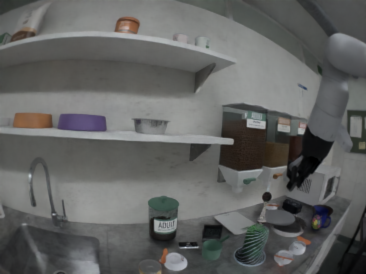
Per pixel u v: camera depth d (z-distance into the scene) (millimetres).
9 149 484
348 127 1472
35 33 392
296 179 323
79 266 495
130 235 664
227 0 927
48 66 554
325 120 227
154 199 723
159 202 697
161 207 650
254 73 1003
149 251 570
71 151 644
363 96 1177
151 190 802
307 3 593
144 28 721
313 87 1366
